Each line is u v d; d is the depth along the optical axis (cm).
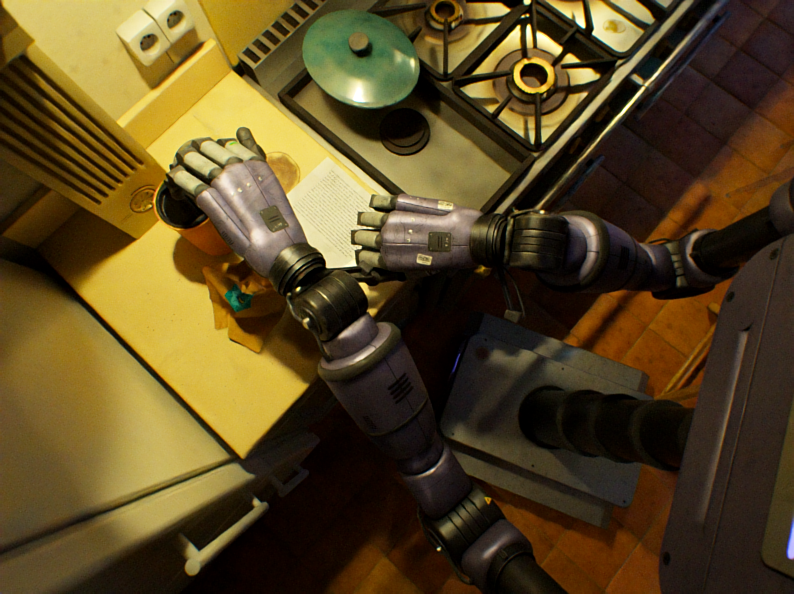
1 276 81.9
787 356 48.2
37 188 90.4
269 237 67.9
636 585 164.8
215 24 94.1
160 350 92.9
